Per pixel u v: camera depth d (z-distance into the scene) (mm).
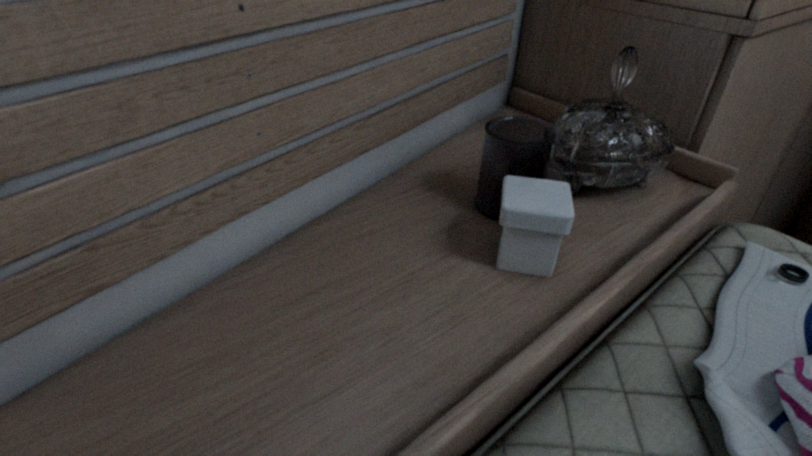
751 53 619
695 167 656
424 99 658
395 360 402
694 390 372
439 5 606
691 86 641
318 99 499
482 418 335
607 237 551
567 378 388
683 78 645
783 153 990
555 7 761
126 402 364
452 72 704
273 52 434
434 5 598
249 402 366
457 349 413
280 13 424
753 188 973
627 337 418
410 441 343
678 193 636
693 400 365
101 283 384
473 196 620
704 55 616
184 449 335
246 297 460
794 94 833
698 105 641
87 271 372
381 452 336
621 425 346
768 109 780
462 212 589
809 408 324
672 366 392
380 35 539
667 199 623
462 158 707
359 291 470
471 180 654
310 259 509
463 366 398
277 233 536
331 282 480
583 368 393
